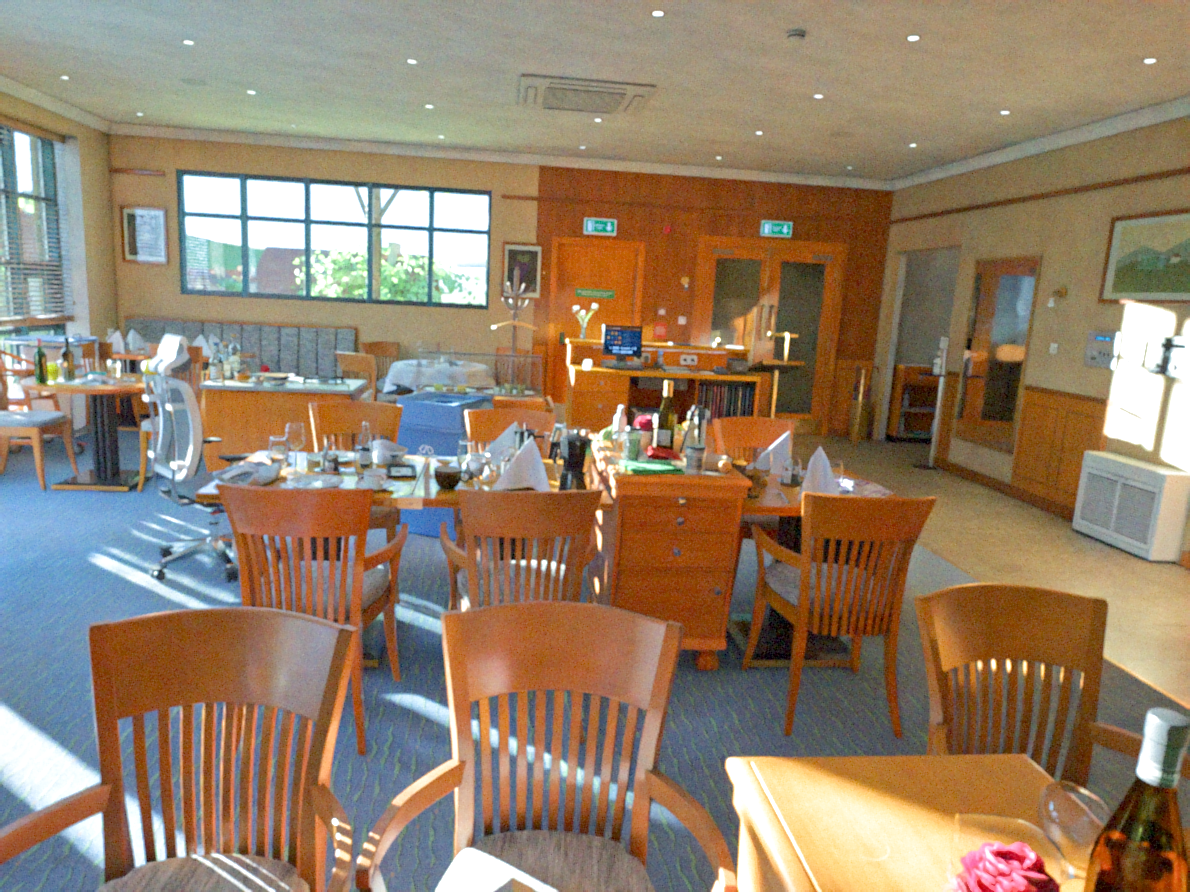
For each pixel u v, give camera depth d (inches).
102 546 175.88
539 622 63.10
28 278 292.99
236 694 58.10
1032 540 220.68
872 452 344.48
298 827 57.70
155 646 57.21
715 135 283.50
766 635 142.33
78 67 236.05
